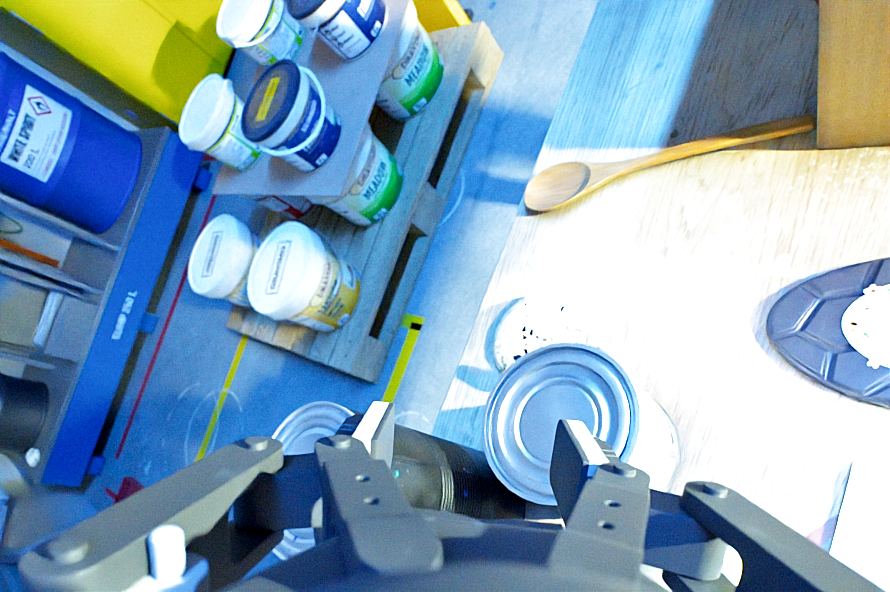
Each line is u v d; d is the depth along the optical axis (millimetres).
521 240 508
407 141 1753
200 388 2463
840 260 353
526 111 1669
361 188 1602
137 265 2677
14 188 2441
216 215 2723
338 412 318
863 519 316
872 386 323
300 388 2037
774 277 374
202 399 2433
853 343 331
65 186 2488
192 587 83
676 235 421
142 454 2654
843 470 329
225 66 2951
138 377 2857
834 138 359
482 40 1685
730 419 372
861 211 352
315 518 124
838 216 359
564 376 329
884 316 325
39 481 2641
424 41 1606
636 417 294
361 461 105
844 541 319
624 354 426
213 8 2794
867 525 314
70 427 2672
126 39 2561
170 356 2696
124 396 2907
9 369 3027
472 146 1774
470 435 495
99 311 2613
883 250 341
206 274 1853
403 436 340
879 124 335
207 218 2773
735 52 424
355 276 1713
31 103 2295
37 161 2369
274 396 2122
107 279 2622
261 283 1638
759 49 414
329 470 99
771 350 366
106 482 2819
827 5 275
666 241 425
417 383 1698
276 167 1716
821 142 366
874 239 345
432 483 340
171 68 2735
